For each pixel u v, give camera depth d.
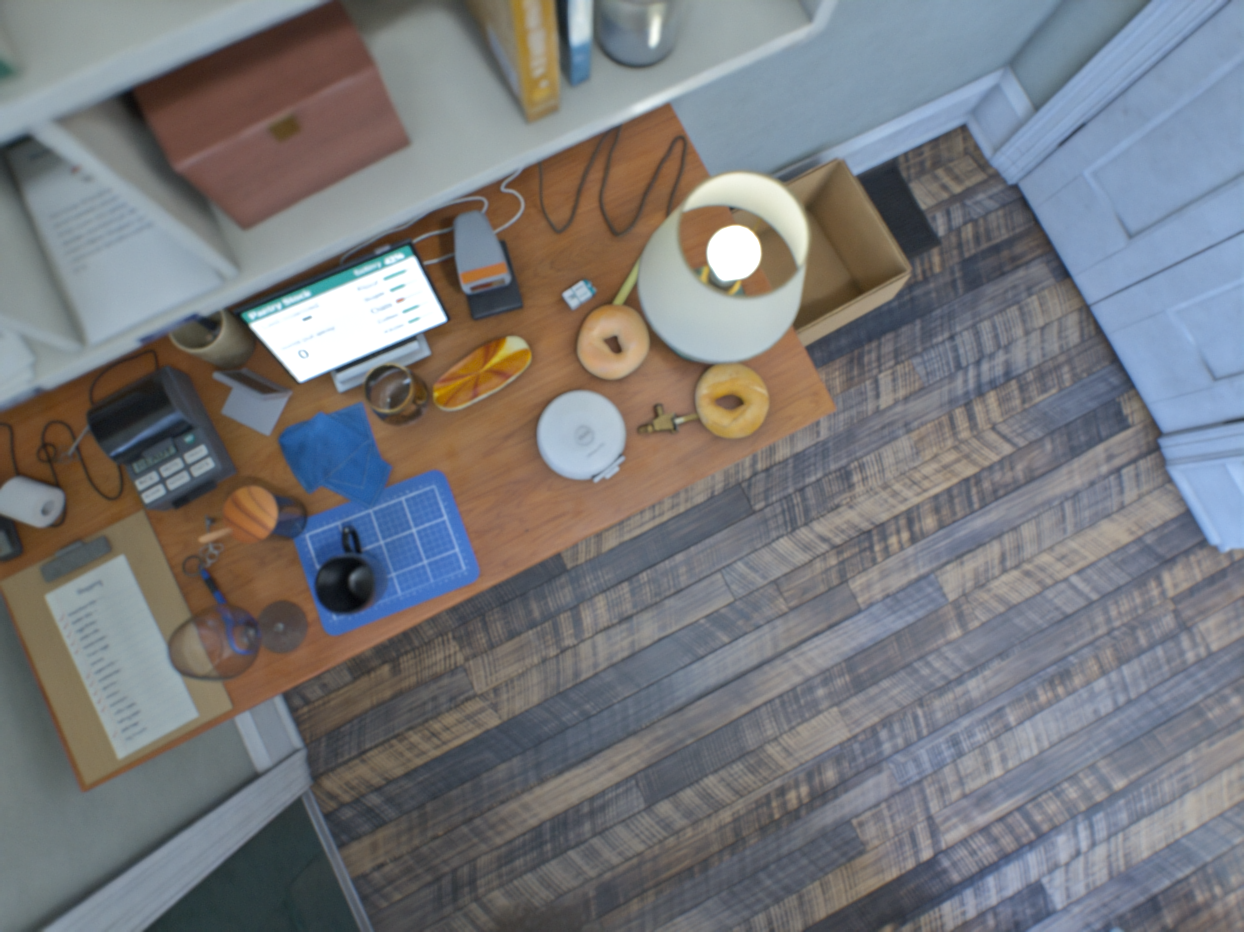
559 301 1.177
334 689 1.825
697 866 1.796
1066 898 1.810
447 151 0.696
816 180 1.808
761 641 1.867
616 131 1.215
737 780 1.824
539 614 1.860
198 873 1.272
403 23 0.711
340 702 1.821
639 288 0.967
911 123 1.874
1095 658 1.885
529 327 1.170
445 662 1.840
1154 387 1.909
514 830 1.795
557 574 1.874
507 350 1.123
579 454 1.108
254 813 1.499
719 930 1.780
